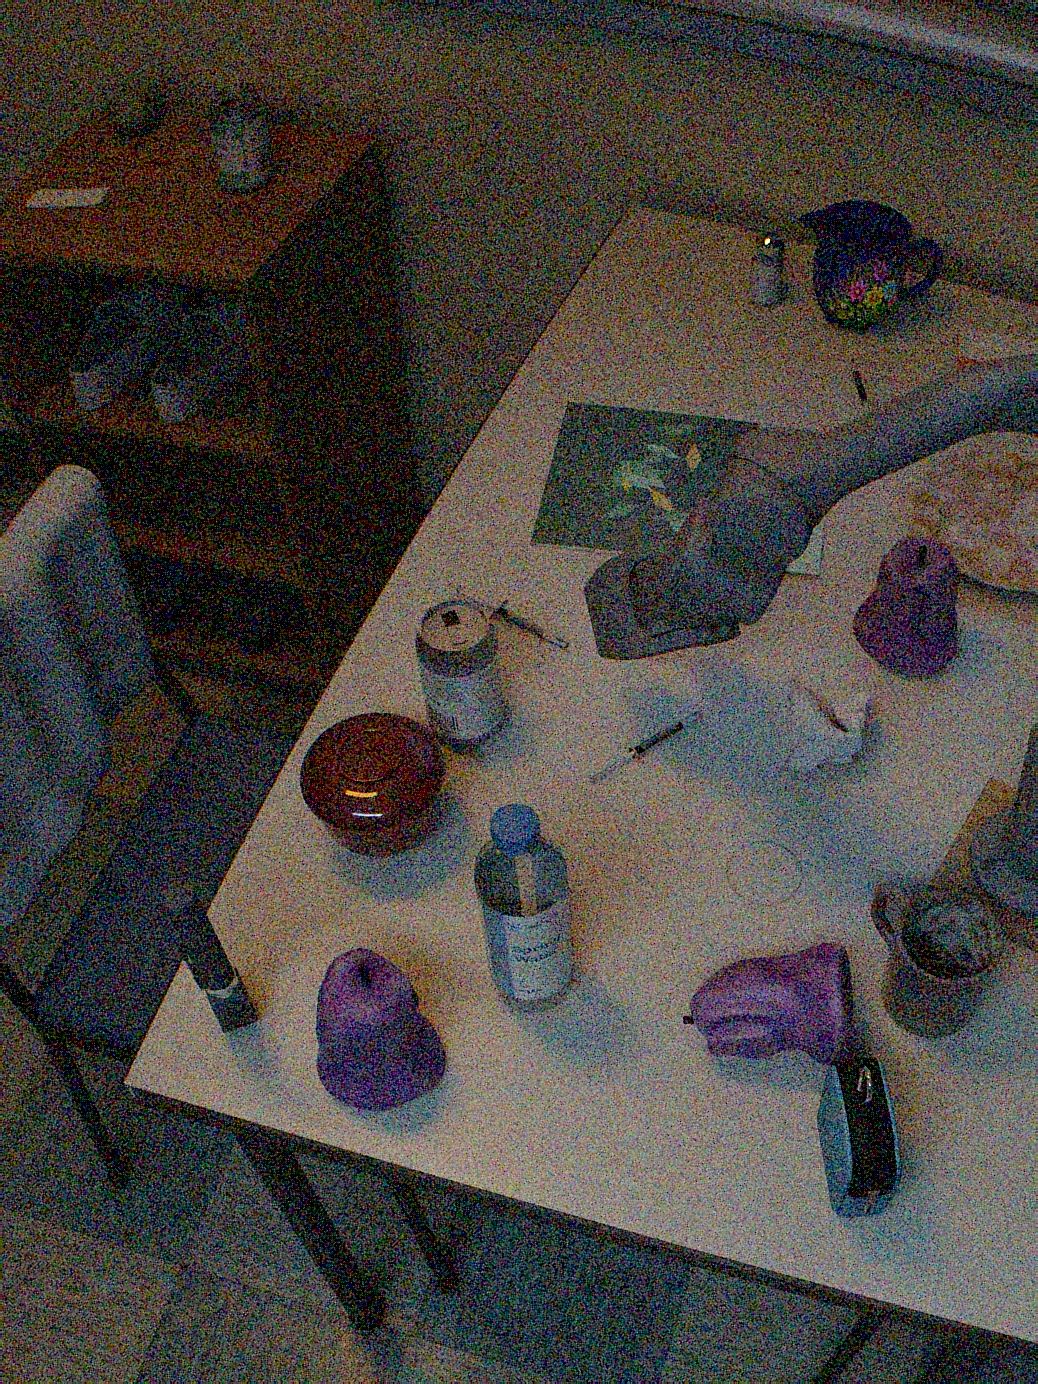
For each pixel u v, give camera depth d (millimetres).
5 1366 1620
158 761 1970
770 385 1430
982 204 1483
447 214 1602
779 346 1457
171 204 1378
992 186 1459
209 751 1455
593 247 1624
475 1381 1725
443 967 1114
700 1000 1075
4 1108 1739
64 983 1330
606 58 1378
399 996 983
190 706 1460
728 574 929
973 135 1404
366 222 1546
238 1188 1760
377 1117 1058
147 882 1386
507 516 1302
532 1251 1800
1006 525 1393
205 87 1440
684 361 1425
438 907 1133
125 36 1370
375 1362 1712
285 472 1611
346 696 1195
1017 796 1153
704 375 1421
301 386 1563
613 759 1214
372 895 1127
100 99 1456
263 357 1448
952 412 797
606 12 1311
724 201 1537
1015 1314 1088
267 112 1474
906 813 1244
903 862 1224
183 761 1446
